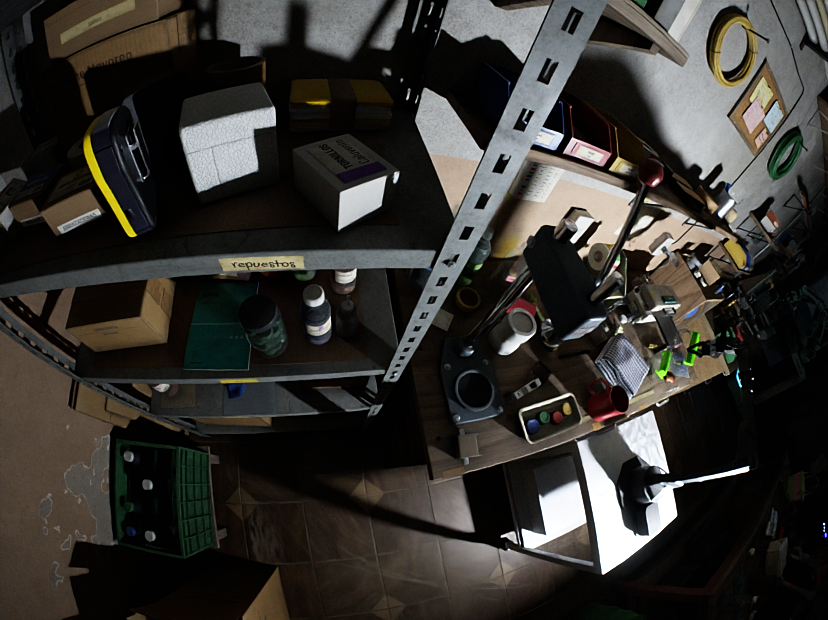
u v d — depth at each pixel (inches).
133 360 18.03
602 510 27.05
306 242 10.40
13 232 6.00
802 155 18.27
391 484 48.61
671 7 5.94
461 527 46.68
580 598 40.25
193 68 10.68
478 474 52.69
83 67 5.30
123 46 5.98
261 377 20.77
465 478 51.83
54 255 6.99
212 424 41.87
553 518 38.98
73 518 13.91
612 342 32.52
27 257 6.30
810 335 48.57
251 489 42.08
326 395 35.58
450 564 42.53
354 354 23.51
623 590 37.75
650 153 18.30
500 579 41.95
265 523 39.68
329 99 13.19
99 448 23.54
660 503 28.38
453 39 14.45
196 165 8.58
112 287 15.94
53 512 11.14
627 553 24.18
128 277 8.68
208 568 31.92
